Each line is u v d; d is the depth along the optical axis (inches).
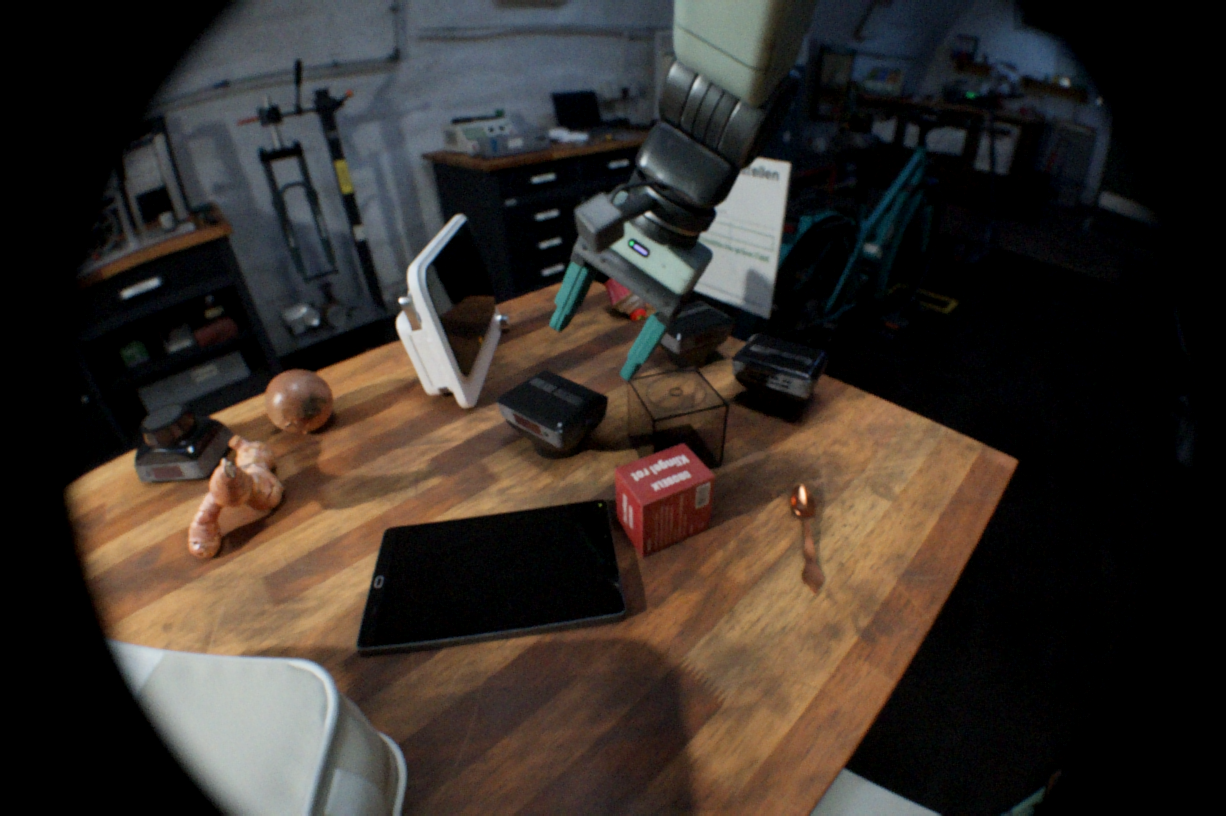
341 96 83.44
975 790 35.10
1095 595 48.74
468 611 14.65
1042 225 172.33
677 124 12.75
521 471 20.19
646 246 14.49
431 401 24.43
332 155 73.50
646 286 15.13
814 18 154.53
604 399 19.93
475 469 20.34
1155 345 96.06
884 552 16.48
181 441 19.21
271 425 23.07
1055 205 203.05
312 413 21.32
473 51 94.91
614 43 115.12
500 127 94.00
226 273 61.90
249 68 69.65
